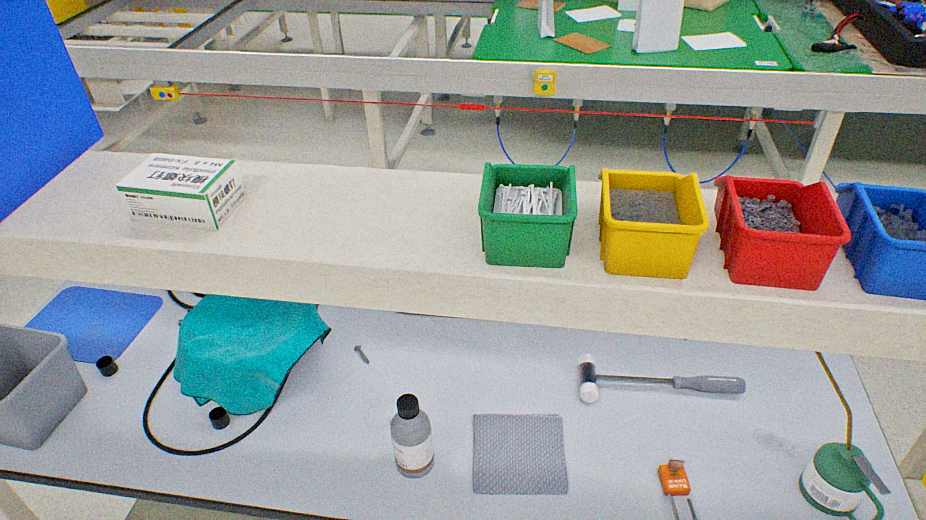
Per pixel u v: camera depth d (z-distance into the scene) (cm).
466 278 63.9
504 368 114.2
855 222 69.0
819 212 68.0
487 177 71.6
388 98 390.3
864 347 61.1
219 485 97.2
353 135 353.2
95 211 81.8
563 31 245.1
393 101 386.7
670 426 103.5
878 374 210.1
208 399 105.5
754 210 74.0
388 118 368.6
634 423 104.1
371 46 461.4
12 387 111.9
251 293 70.5
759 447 99.9
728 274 68.8
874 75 206.6
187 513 157.0
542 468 97.0
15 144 81.8
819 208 68.2
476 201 81.3
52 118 87.7
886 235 61.2
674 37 223.5
